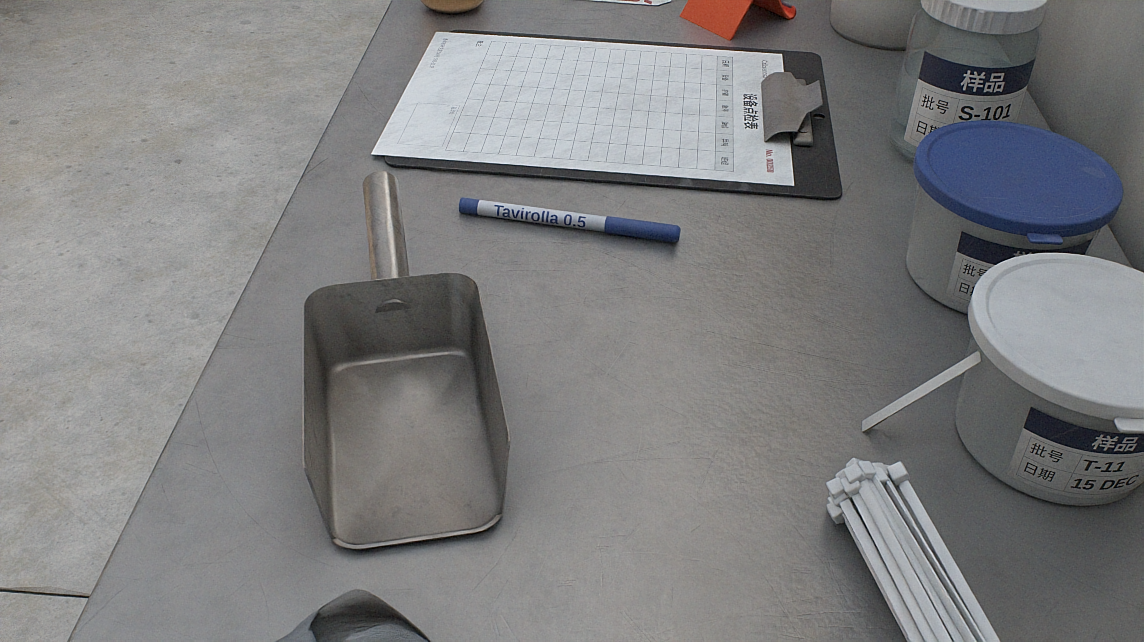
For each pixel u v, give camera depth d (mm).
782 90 798
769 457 519
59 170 2328
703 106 799
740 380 563
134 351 1853
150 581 456
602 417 540
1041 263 522
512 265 642
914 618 416
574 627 441
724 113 790
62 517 1557
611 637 438
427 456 515
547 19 931
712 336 592
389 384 555
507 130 765
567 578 461
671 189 712
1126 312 492
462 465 510
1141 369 461
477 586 457
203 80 2678
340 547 472
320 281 626
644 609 449
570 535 480
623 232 661
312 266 638
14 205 2215
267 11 3025
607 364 572
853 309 613
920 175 590
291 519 484
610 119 780
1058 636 440
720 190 709
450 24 920
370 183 607
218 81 2675
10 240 2114
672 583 459
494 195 703
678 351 581
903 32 879
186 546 471
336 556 468
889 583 434
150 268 2046
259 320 597
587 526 484
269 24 2954
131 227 2156
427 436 525
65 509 1569
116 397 1761
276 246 654
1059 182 583
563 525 484
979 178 585
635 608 449
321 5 3063
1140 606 452
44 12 3008
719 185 711
